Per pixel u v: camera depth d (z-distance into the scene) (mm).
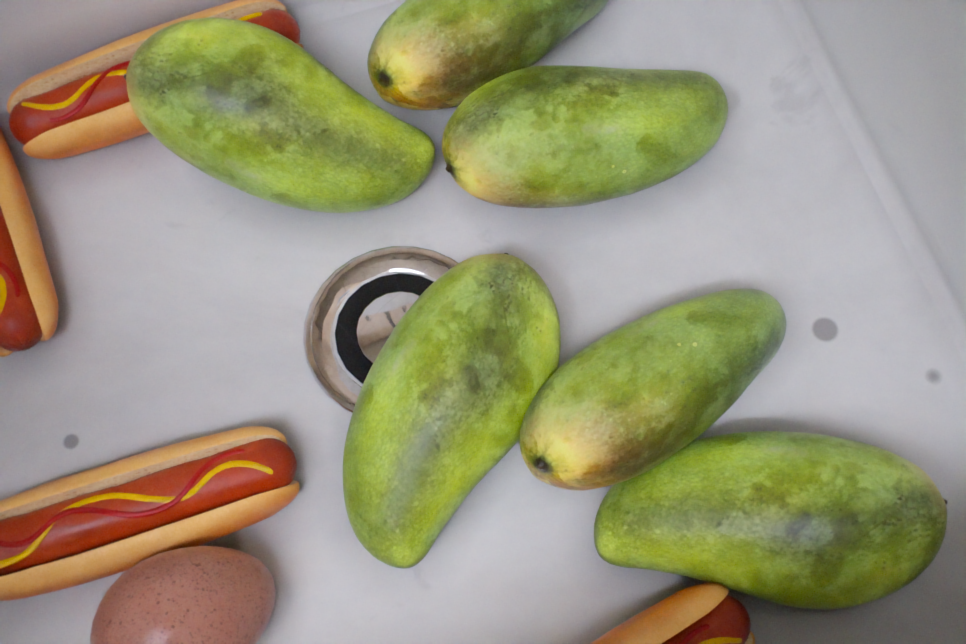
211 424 603
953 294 622
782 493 535
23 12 619
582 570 579
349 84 671
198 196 647
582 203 619
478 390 554
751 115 665
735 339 553
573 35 683
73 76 641
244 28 598
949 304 624
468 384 553
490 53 610
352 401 606
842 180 652
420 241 638
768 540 534
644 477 559
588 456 530
